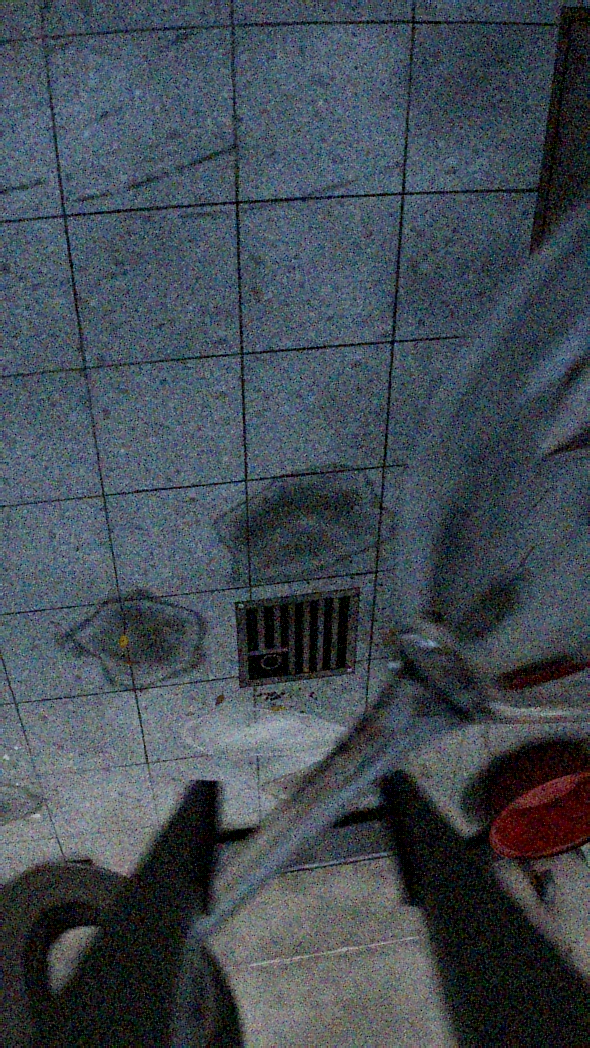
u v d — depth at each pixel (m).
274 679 1.565
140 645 1.459
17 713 1.508
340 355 1.204
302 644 1.527
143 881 0.121
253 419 1.241
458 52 0.986
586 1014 0.090
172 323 1.133
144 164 1.005
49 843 1.748
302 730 1.663
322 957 1.596
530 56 1.001
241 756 1.679
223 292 1.120
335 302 1.155
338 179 1.057
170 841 0.132
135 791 1.690
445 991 0.103
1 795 1.633
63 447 1.213
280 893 1.698
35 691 1.483
